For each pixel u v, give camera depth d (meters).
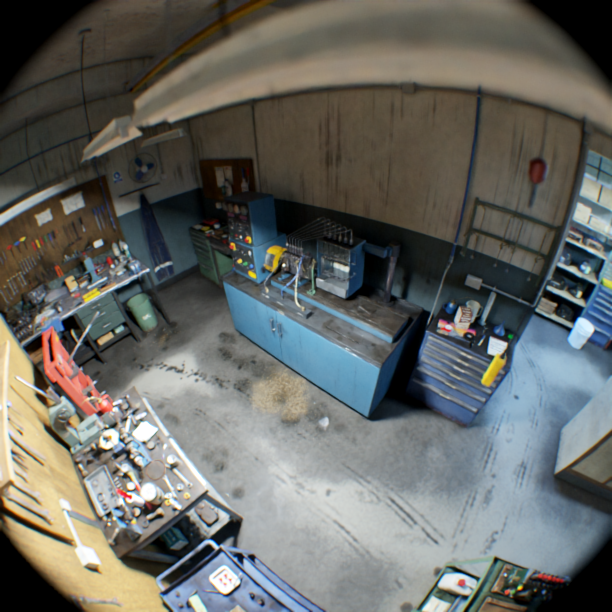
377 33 0.137
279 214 3.091
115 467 1.113
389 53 0.170
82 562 0.460
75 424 1.515
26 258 2.231
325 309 2.287
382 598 1.107
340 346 1.983
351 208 2.406
